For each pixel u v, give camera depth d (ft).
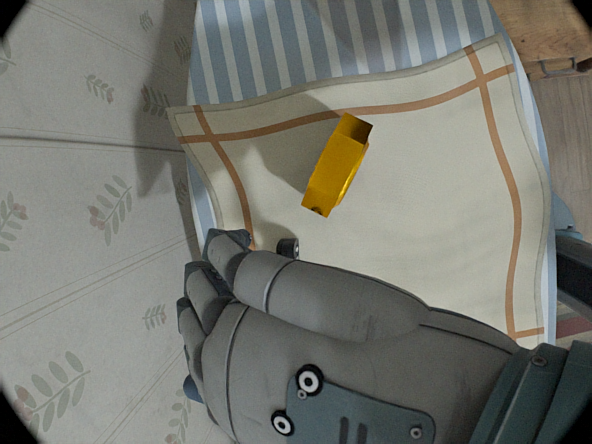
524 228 0.872
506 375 0.204
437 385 0.220
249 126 0.933
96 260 0.888
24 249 0.658
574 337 3.581
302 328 0.289
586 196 3.330
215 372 0.321
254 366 0.291
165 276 1.230
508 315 0.916
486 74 0.821
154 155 1.301
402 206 0.911
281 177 0.945
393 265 0.942
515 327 0.919
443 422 0.212
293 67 0.892
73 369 0.722
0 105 0.624
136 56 1.259
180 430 1.097
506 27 1.940
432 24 0.822
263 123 0.926
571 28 1.856
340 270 0.309
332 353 0.265
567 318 3.550
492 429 0.178
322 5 0.853
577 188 3.334
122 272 0.991
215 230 0.445
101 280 0.893
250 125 0.932
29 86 0.718
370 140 0.894
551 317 0.901
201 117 0.947
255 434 0.301
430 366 0.227
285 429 0.270
